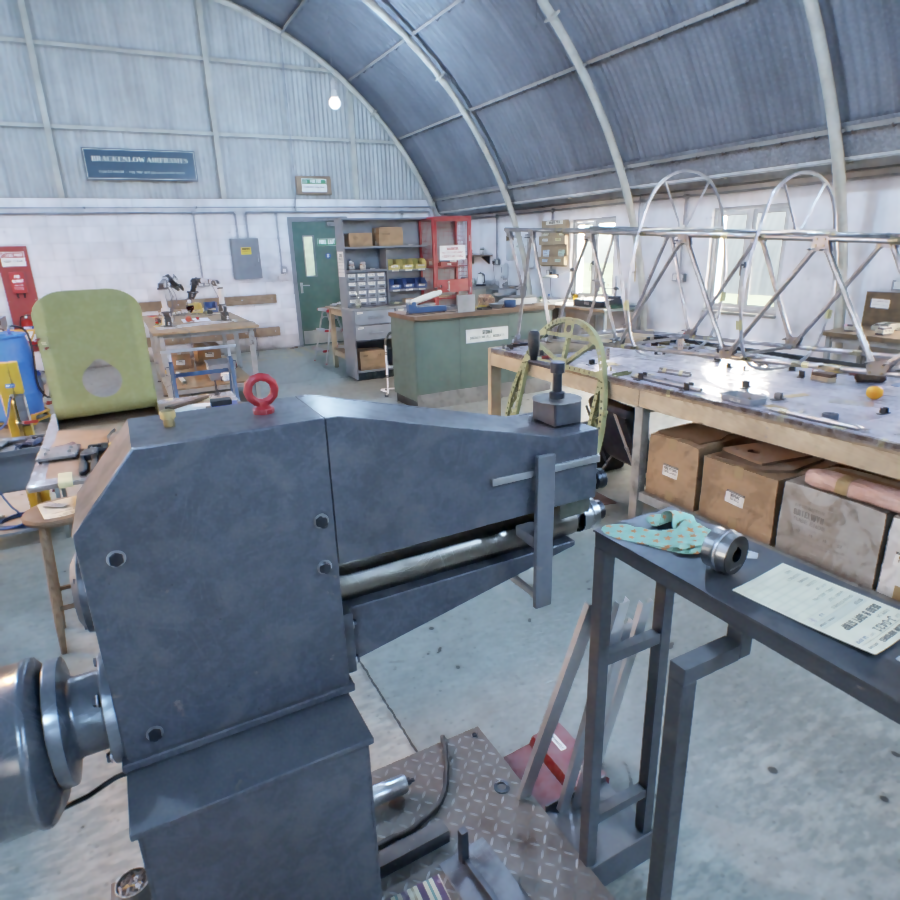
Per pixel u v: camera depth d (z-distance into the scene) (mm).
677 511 1227
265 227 9945
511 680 2355
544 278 9649
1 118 8161
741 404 2858
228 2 8835
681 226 3524
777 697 2224
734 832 1726
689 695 926
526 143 8195
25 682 895
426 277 8082
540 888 1433
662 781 991
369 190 10672
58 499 2651
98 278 9058
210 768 934
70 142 8574
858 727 2078
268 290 10224
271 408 970
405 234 7954
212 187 9542
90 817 1837
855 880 1587
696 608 2774
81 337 2895
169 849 869
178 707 947
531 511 1180
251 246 9792
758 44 5077
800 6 4633
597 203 8352
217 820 893
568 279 9148
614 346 3725
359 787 1003
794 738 2041
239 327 6436
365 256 7784
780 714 2145
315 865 1003
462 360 6360
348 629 1079
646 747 1488
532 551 1279
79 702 926
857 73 4665
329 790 975
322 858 1006
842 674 817
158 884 875
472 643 2582
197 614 922
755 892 1566
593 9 5897
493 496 1127
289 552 965
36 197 8562
